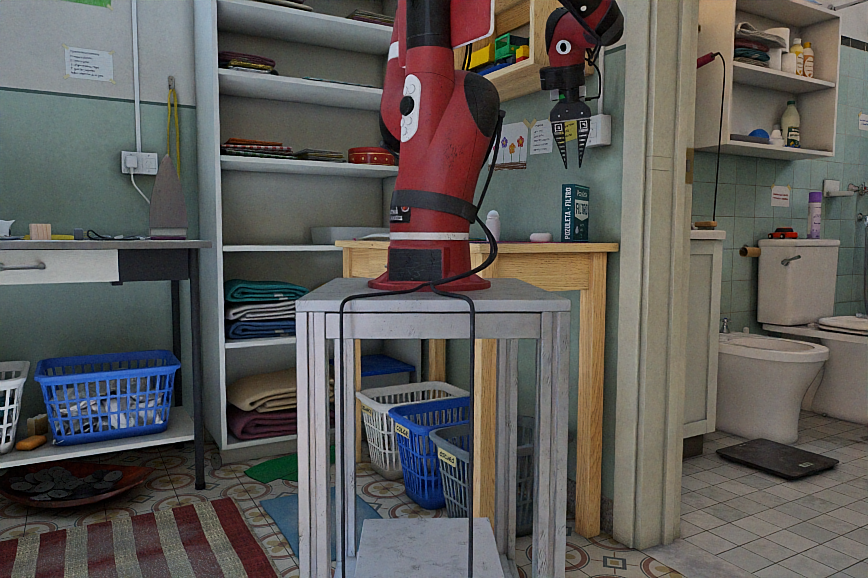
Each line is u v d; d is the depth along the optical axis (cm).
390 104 119.1
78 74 222.0
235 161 218.1
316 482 87.3
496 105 105.8
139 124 232.0
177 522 178.3
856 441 252.9
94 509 187.9
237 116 248.0
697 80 271.2
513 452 130.9
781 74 275.3
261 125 252.8
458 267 102.9
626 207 161.9
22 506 189.8
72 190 223.7
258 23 234.0
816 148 304.9
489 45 187.8
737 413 258.8
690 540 170.0
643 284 159.8
